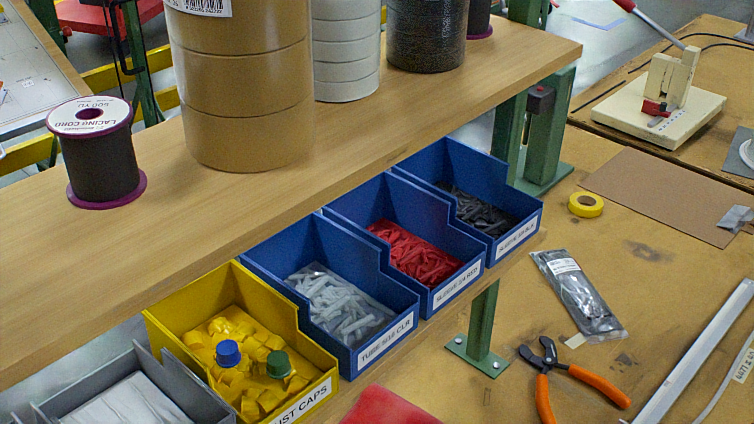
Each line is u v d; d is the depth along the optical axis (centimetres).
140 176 54.4
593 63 413.0
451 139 94.7
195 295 72.5
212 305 75.0
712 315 123.6
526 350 115.2
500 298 126.4
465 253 84.3
